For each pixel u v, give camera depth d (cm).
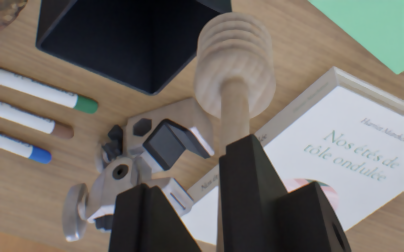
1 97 59.5
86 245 75.4
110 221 60.1
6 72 57.1
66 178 67.5
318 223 12.0
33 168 66.1
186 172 68.8
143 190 14.0
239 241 11.1
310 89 62.5
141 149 60.6
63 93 59.1
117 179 58.8
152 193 13.6
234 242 11.2
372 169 68.2
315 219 12.1
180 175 69.0
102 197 58.1
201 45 21.0
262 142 64.6
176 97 61.8
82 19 46.2
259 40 20.4
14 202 69.2
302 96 62.9
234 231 11.4
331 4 55.3
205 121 62.7
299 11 56.9
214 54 19.3
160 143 61.3
